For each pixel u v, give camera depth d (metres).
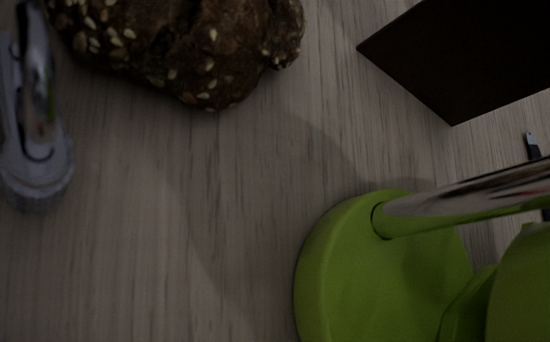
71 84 0.134
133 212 0.136
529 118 0.291
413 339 0.161
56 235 0.121
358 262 0.156
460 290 0.182
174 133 0.150
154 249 0.136
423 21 0.183
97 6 0.119
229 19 0.139
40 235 0.119
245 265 0.152
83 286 0.122
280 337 0.152
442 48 0.192
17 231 0.115
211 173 0.154
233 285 0.148
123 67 0.131
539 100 0.308
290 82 0.183
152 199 0.140
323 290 0.146
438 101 0.223
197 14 0.131
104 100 0.139
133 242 0.133
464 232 0.221
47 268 0.118
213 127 0.158
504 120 0.271
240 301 0.148
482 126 0.255
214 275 0.145
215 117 0.160
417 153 0.216
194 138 0.153
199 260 0.144
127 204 0.135
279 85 0.180
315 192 0.176
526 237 0.117
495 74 0.195
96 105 0.137
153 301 0.132
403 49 0.200
